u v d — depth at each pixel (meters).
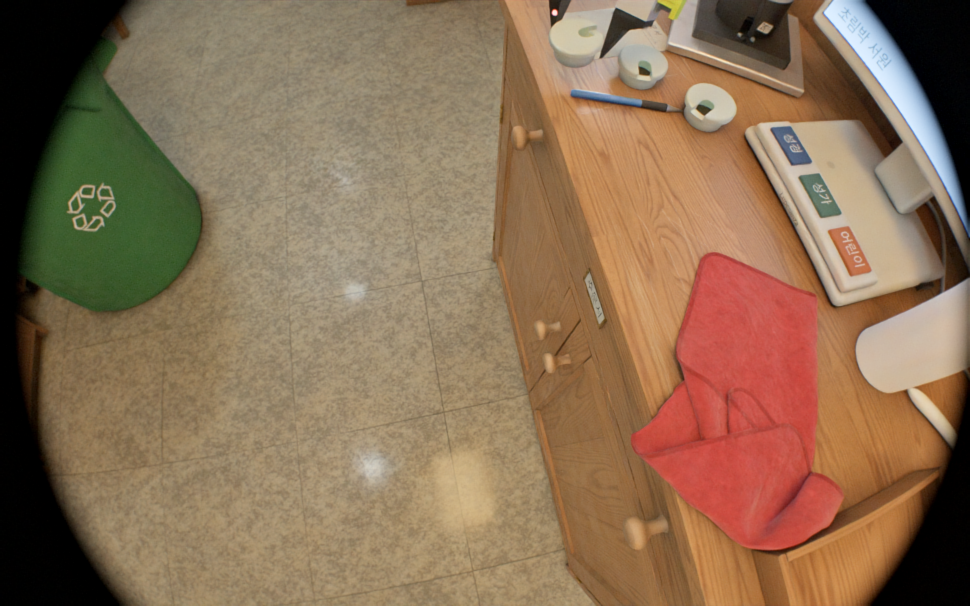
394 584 1.084
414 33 1.862
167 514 1.113
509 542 1.134
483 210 1.518
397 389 1.277
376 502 1.160
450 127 1.654
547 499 1.178
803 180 0.422
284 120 1.652
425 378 1.292
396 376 1.291
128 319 1.325
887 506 0.303
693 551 0.328
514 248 1.033
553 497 1.104
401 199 1.524
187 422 1.214
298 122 1.648
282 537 1.113
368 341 1.329
